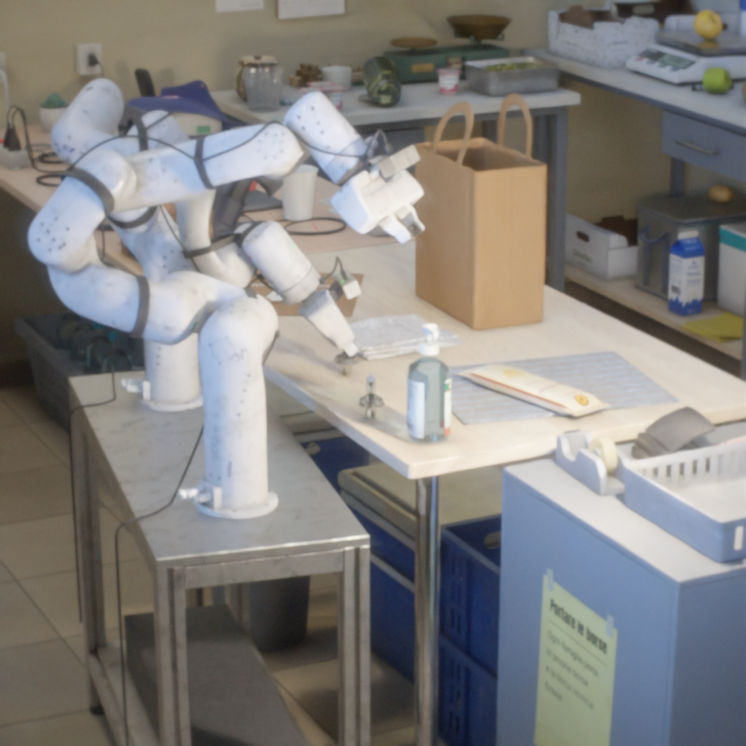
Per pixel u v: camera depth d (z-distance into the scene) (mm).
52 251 3064
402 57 5967
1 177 5063
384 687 4119
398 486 4178
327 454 4645
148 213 3527
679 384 3530
